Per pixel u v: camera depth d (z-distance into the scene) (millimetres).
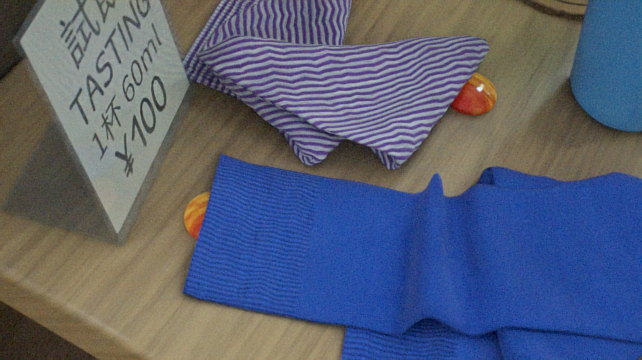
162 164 442
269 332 400
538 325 396
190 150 448
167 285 407
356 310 404
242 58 449
